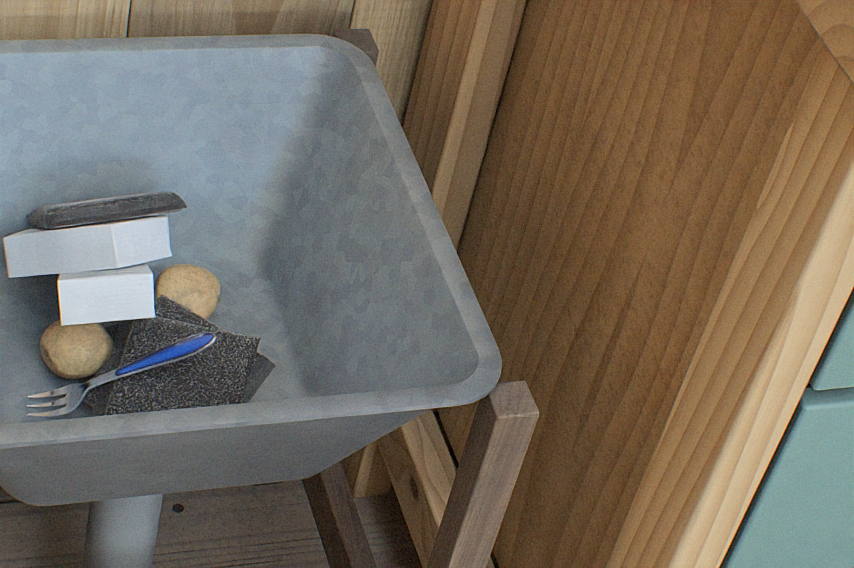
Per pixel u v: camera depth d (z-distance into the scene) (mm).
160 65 1422
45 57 1390
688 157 1229
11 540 1713
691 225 1232
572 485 1435
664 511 1208
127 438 1184
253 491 1809
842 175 991
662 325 1279
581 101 1376
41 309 1419
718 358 1129
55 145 1417
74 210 1352
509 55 1482
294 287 1453
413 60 1590
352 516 1588
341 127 1447
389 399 1205
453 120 1514
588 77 1362
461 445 1650
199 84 1438
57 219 1347
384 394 1207
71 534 1731
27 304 1420
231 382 1338
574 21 1378
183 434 1199
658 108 1264
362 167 1411
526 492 1520
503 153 1519
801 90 1096
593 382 1388
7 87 1388
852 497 1204
